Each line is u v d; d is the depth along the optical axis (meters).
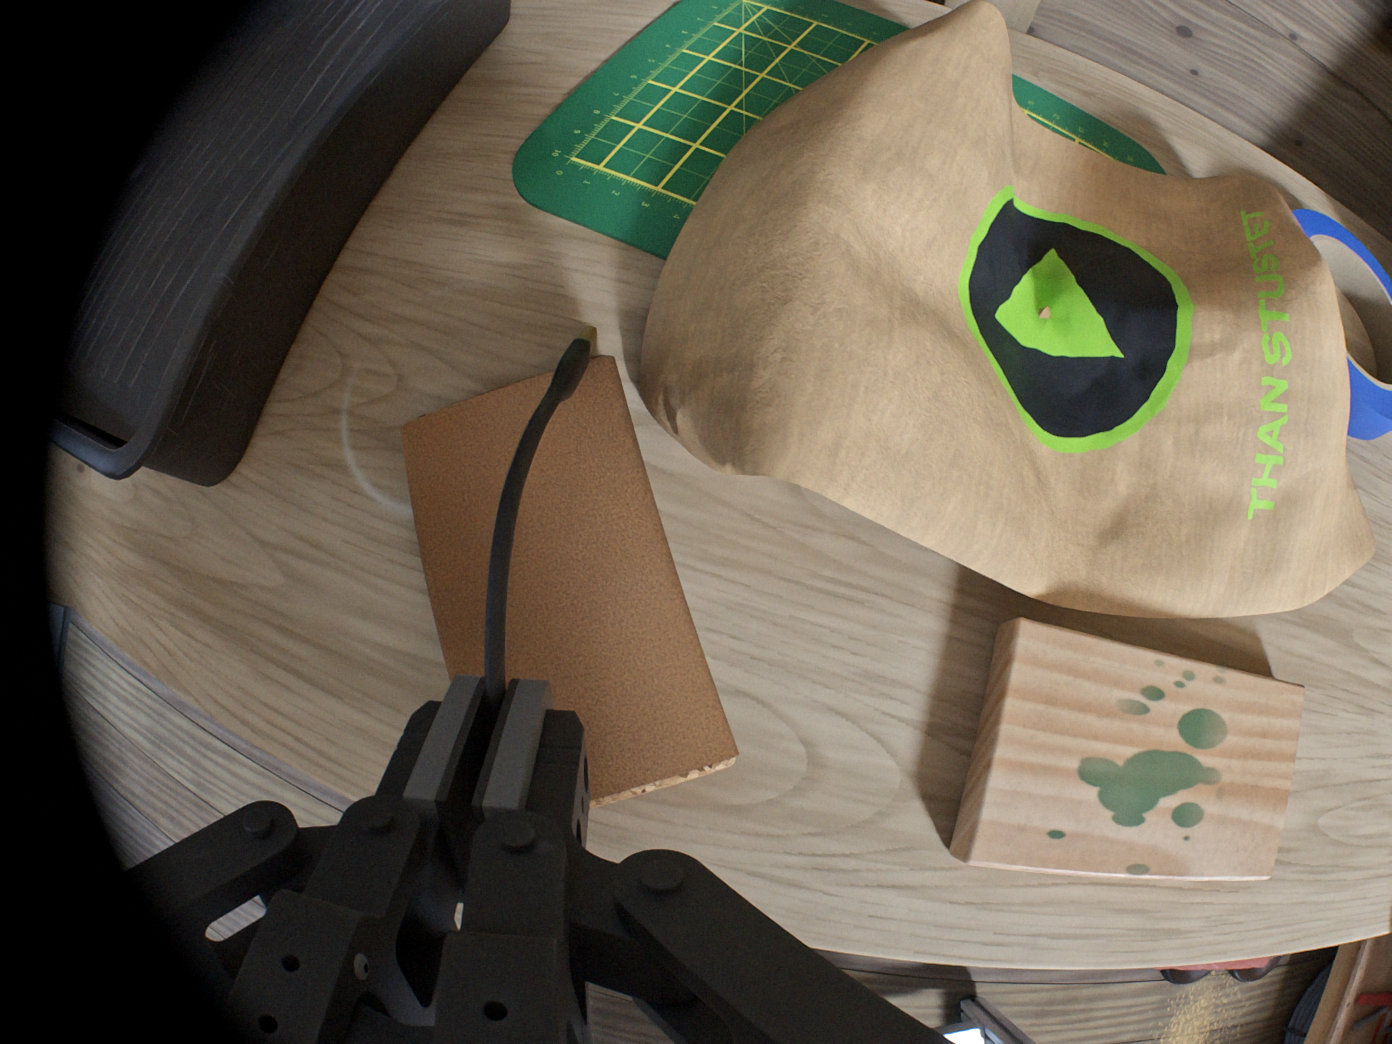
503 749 0.095
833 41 0.262
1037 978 1.005
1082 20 0.308
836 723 0.195
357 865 0.064
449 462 0.167
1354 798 0.215
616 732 0.158
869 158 0.184
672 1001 0.075
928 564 0.211
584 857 0.083
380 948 0.056
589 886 0.078
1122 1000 1.008
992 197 0.207
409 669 0.179
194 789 0.829
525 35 0.246
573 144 0.228
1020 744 0.185
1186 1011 1.013
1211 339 0.203
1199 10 0.268
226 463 0.171
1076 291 0.226
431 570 0.160
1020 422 0.208
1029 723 0.187
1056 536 0.214
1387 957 0.847
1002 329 0.220
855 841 0.188
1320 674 0.225
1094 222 0.245
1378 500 0.252
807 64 0.255
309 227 0.175
